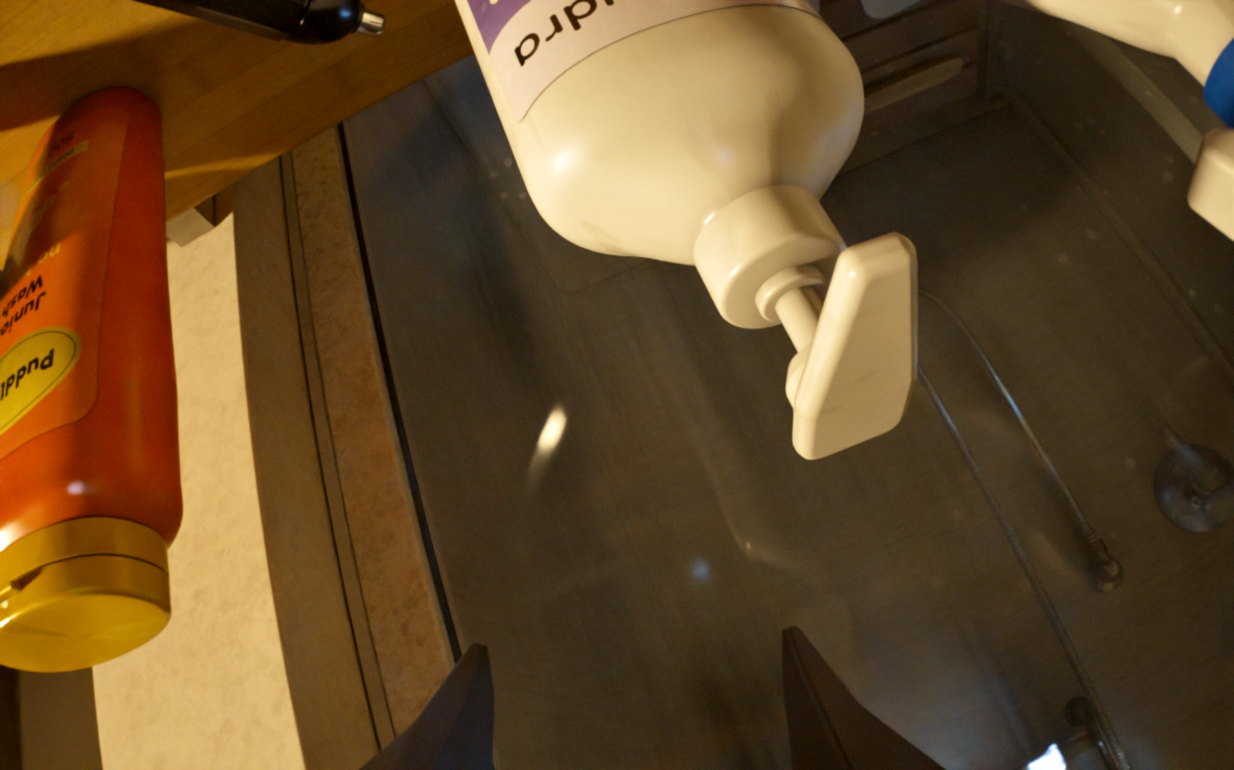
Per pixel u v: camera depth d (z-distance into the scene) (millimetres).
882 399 161
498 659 456
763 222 173
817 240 173
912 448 1262
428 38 333
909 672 1122
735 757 1095
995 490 1197
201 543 312
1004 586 1134
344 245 432
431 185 852
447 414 573
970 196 1422
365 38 322
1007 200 1398
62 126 284
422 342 589
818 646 1175
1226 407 1136
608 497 1065
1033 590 1119
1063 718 1031
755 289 179
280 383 371
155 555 206
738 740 1129
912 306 135
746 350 1413
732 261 175
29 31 260
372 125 713
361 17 292
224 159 345
